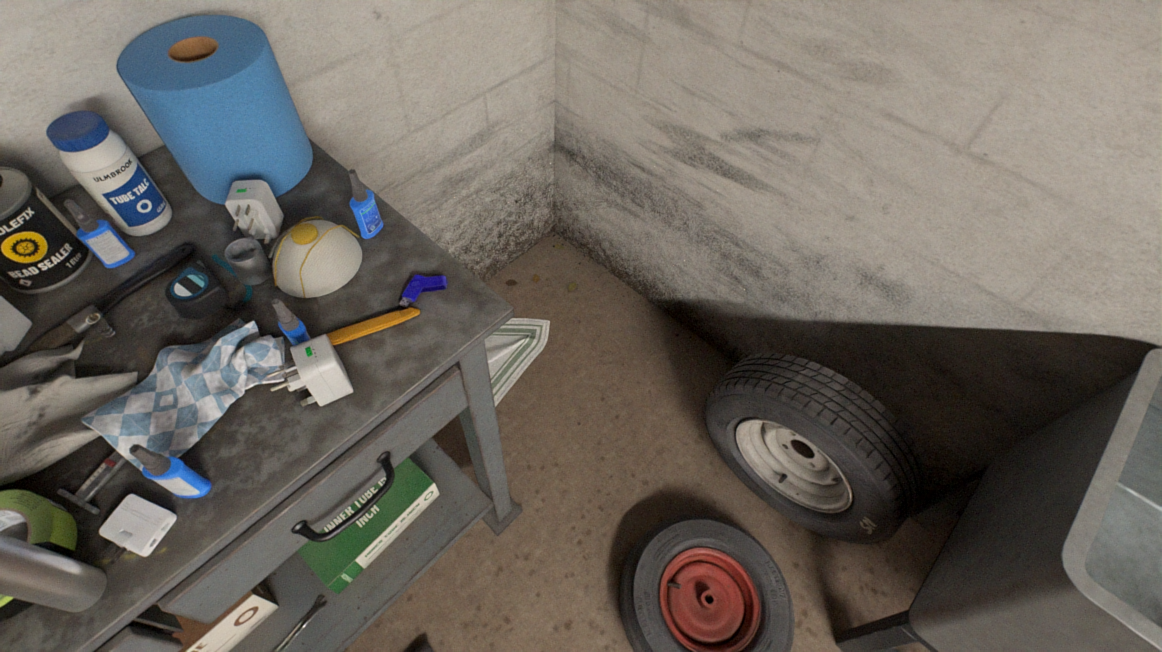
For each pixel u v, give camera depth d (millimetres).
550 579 1415
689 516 1429
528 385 1724
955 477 1416
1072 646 796
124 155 760
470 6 1249
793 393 1198
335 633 1165
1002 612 856
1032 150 905
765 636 1262
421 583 1405
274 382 704
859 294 1299
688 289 1726
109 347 729
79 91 836
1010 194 964
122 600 564
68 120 729
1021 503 975
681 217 1563
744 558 1357
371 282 796
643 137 1488
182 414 667
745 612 1330
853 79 1034
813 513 1386
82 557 586
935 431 1376
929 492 1510
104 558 586
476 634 1344
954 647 995
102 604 562
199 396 656
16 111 797
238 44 780
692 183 1461
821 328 1440
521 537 1471
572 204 1895
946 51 909
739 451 1470
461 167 1527
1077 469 887
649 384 1732
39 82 797
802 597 1401
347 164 1254
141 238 836
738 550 1365
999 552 921
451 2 1208
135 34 845
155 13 848
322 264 762
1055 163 894
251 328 707
